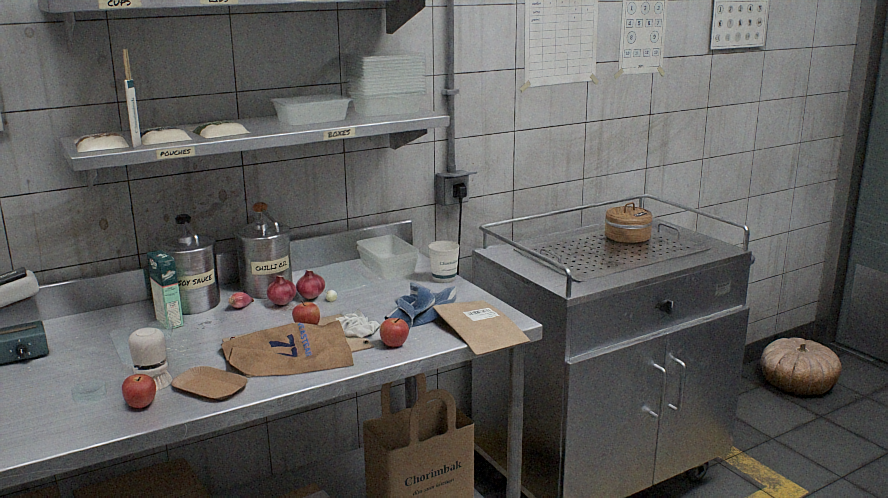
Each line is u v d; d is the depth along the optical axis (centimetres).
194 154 181.5
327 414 253.3
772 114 323.9
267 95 215.0
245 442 240.9
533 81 258.2
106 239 203.7
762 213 338.2
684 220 313.9
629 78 279.0
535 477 243.5
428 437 235.7
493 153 258.2
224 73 207.5
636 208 262.6
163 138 182.1
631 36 274.1
